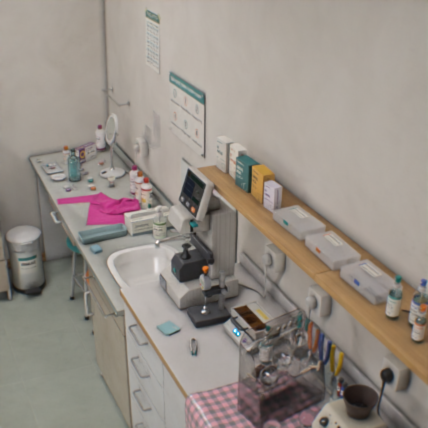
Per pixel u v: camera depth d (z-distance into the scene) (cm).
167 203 376.1
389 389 214.9
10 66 419.0
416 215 189.6
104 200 388.0
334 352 224.0
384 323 180.1
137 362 283.1
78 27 427.3
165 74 349.9
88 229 358.5
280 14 237.3
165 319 263.8
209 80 302.0
